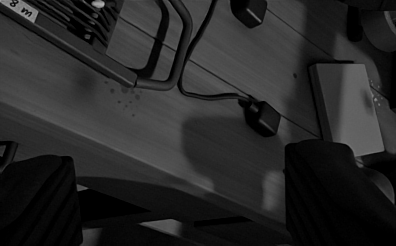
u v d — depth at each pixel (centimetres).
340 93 83.1
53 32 49.5
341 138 80.7
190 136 63.0
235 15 72.7
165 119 61.0
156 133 59.7
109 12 54.2
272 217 69.5
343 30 91.1
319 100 80.5
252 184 68.3
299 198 10.3
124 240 155.4
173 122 61.7
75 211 11.4
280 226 72.2
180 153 61.4
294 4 83.1
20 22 48.5
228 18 72.1
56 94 52.5
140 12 61.9
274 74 76.2
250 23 73.1
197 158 63.0
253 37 74.8
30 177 10.2
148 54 61.4
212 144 65.1
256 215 69.4
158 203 75.2
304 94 79.9
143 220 96.1
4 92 49.2
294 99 78.0
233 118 68.6
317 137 80.3
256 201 68.1
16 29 51.3
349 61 90.3
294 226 11.2
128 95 58.3
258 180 69.2
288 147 11.2
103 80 56.5
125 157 57.3
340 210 8.4
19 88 50.2
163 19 64.1
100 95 55.9
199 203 71.7
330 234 8.1
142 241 159.3
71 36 50.7
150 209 79.0
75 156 62.2
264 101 70.0
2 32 50.3
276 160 72.5
